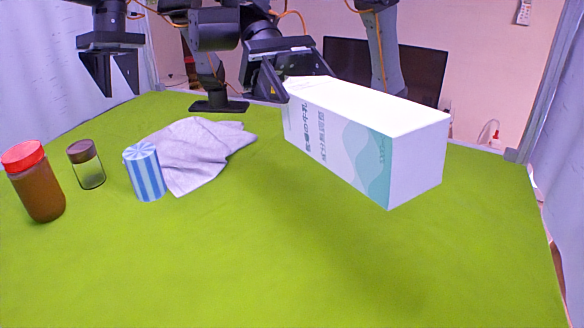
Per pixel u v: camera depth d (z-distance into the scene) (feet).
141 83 3.665
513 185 1.971
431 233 1.640
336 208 1.845
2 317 1.154
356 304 1.302
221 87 2.976
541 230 1.585
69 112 2.859
